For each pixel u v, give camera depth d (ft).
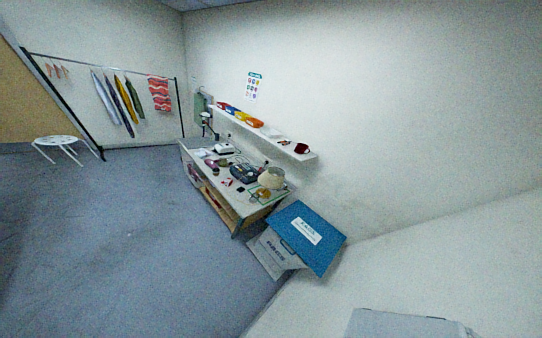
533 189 1.596
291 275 4.527
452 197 2.068
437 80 1.811
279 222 3.348
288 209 3.778
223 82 5.147
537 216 1.333
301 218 3.620
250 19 3.453
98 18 4.625
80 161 6.379
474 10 1.493
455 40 1.629
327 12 2.362
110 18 4.749
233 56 4.316
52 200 4.720
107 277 3.529
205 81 6.056
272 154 4.580
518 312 0.922
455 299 1.201
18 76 4.694
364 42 2.169
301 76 3.040
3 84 4.648
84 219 4.479
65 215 4.444
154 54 5.961
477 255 1.387
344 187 3.207
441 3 1.612
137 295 3.397
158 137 8.702
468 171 1.883
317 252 2.940
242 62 4.134
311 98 3.049
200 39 5.253
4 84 4.658
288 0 2.717
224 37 4.312
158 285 3.629
